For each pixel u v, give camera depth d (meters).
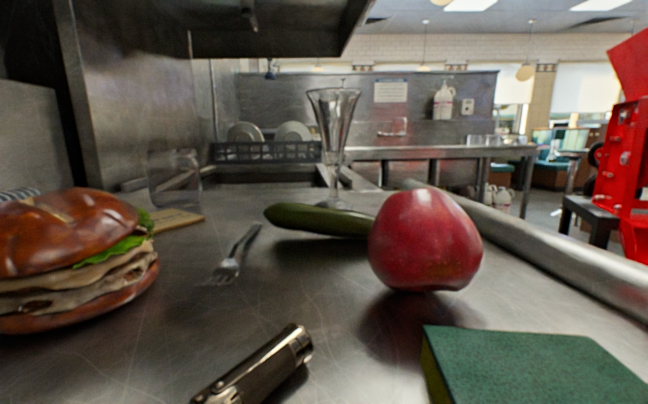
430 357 0.139
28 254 0.169
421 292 0.226
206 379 0.148
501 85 5.369
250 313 0.203
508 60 5.240
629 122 1.119
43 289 0.179
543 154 5.312
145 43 0.815
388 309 0.205
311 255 0.299
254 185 1.229
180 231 0.383
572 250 0.234
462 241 0.179
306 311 0.204
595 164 1.344
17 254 0.168
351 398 0.136
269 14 0.996
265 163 1.325
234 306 0.211
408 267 0.183
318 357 0.162
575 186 4.686
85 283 0.185
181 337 0.180
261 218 0.437
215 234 0.369
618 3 4.037
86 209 0.205
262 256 0.299
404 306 0.208
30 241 0.173
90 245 0.187
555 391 0.111
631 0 3.938
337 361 0.158
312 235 0.359
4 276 0.165
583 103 5.506
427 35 5.144
